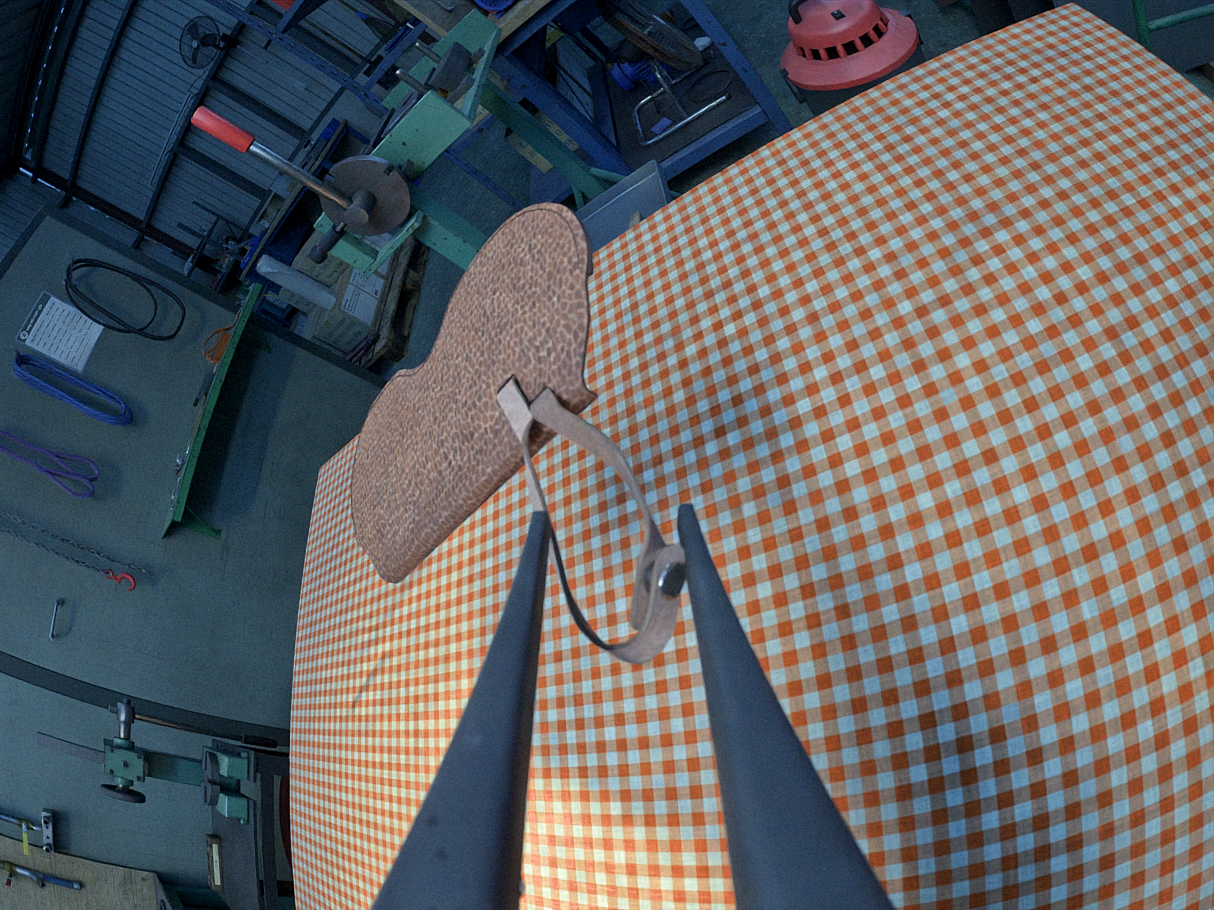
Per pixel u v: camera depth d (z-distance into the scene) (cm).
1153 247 20.6
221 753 83.9
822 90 91.8
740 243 45.4
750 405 39.1
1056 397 24.3
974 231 30.7
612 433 47.4
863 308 35.3
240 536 160.6
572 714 39.4
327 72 144.9
